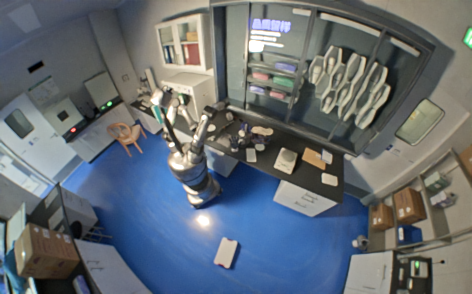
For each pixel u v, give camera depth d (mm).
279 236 1540
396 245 745
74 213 947
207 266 1250
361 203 1760
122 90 2546
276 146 1554
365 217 1576
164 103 725
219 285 1093
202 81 1537
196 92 1525
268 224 1663
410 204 840
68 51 1159
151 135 2817
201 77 1644
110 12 1379
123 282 705
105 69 2072
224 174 2014
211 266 1255
